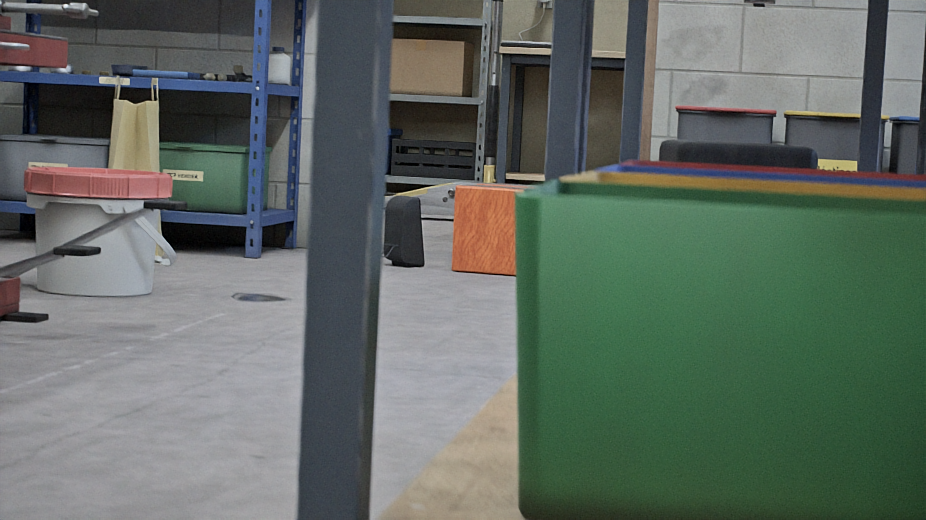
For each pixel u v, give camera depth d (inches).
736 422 43.64
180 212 201.65
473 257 195.22
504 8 335.93
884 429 43.15
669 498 44.12
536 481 44.59
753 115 192.02
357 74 42.14
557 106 92.26
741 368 43.45
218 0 217.17
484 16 320.91
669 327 43.57
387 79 43.18
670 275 43.40
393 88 326.26
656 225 43.29
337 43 42.16
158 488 79.38
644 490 44.19
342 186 42.39
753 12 207.25
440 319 150.17
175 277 174.76
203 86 200.17
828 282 42.88
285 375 114.60
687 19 208.49
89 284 153.96
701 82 208.76
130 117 190.69
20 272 133.06
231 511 75.61
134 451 87.45
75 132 221.24
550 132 92.42
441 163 325.98
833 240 42.73
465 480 49.68
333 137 42.34
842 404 43.21
